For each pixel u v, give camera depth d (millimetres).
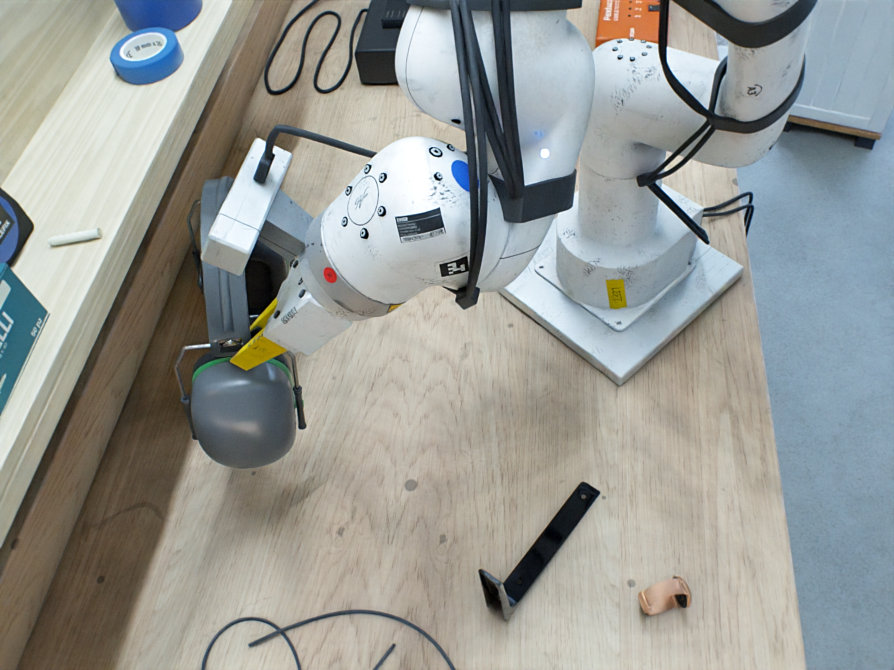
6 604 666
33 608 701
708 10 481
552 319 826
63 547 742
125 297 839
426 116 1076
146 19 719
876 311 1869
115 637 690
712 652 630
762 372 780
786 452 1680
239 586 706
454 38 378
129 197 583
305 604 690
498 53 391
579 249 782
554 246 887
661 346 803
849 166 2163
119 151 637
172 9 720
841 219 2052
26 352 512
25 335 511
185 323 900
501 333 843
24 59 649
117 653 681
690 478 722
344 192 451
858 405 1727
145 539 744
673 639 640
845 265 1961
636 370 792
